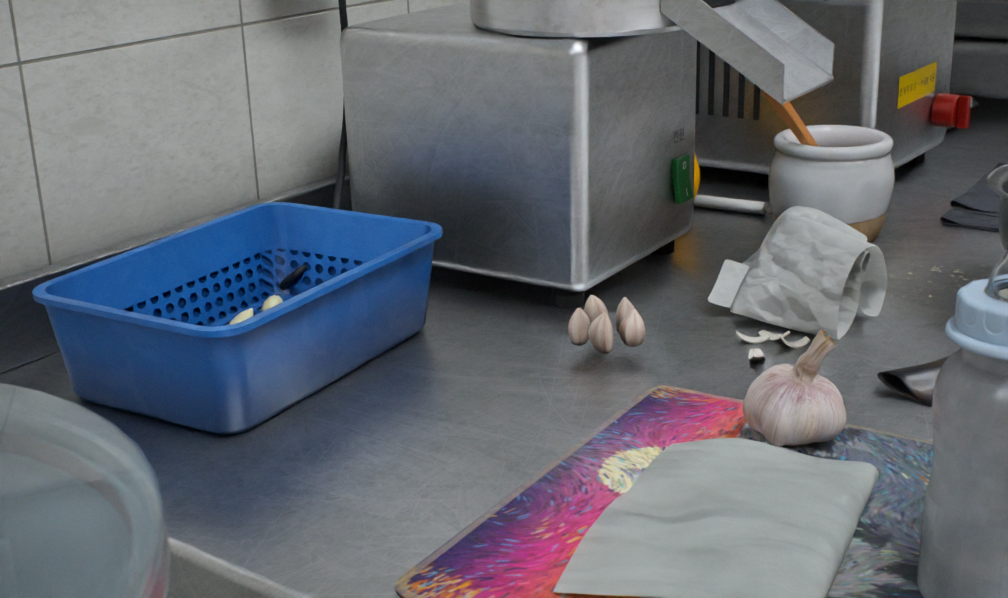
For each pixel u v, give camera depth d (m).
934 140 1.316
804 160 1.045
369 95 0.998
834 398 0.720
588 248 0.937
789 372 0.736
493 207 0.963
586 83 0.897
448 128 0.965
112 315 0.767
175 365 0.764
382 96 0.991
